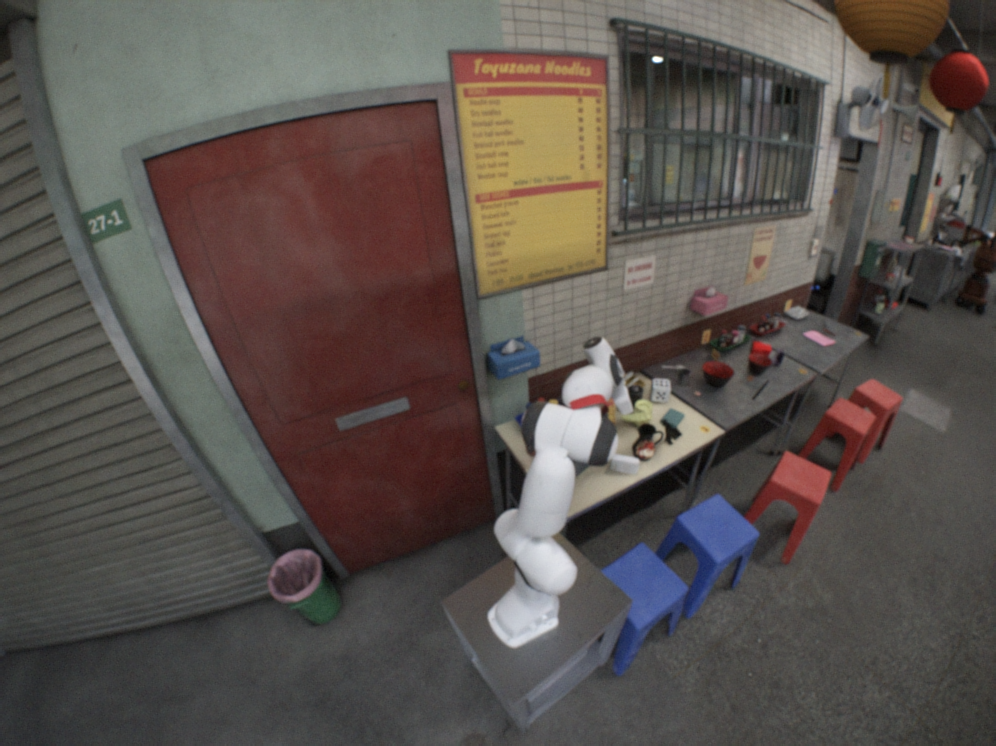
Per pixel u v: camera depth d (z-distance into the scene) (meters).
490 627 1.003
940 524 1.466
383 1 0.859
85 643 1.317
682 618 1.490
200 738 1.060
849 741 0.830
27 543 1.005
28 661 1.104
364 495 1.641
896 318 3.670
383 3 0.862
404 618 1.642
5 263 0.676
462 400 1.623
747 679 1.187
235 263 1.018
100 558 1.209
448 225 1.250
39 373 0.856
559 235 1.473
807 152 1.937
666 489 2.158
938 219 3.753
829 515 1.765
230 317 1.086
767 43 1.397
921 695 0.837
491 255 1.398
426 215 1.204
